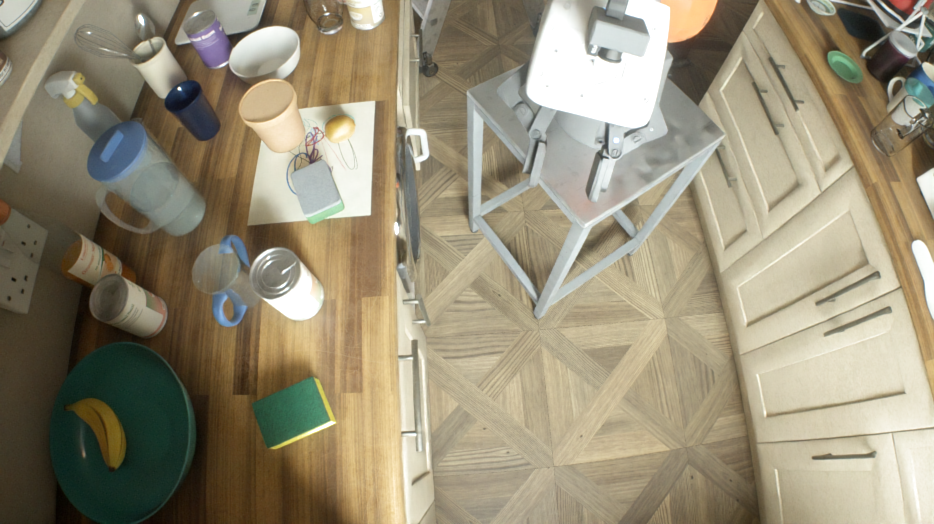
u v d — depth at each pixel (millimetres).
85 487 527
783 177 1139
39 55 387
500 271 1670
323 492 582
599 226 1740
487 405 1493
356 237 726
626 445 1440
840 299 941
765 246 1245
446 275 1663
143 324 621
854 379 897
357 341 664
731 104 1349
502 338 1578
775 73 1095
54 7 422
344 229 732
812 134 997
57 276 630
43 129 592
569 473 1409
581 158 970
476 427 1466
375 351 659
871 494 807
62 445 535
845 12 988
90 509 498
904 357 743
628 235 1727
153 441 592
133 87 839
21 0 390
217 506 568
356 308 683
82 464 548
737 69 1282
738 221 1392
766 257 1243
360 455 603
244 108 707
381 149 790
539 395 1505
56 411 540
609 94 326
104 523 482
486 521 1352
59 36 414
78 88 574
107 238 726
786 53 1040
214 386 634
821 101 937
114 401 605
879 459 791
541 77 329
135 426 599
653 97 325
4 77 368
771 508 1186
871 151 816
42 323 588
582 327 1593
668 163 970
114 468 485
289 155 787
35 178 581
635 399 1497
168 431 599
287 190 759
